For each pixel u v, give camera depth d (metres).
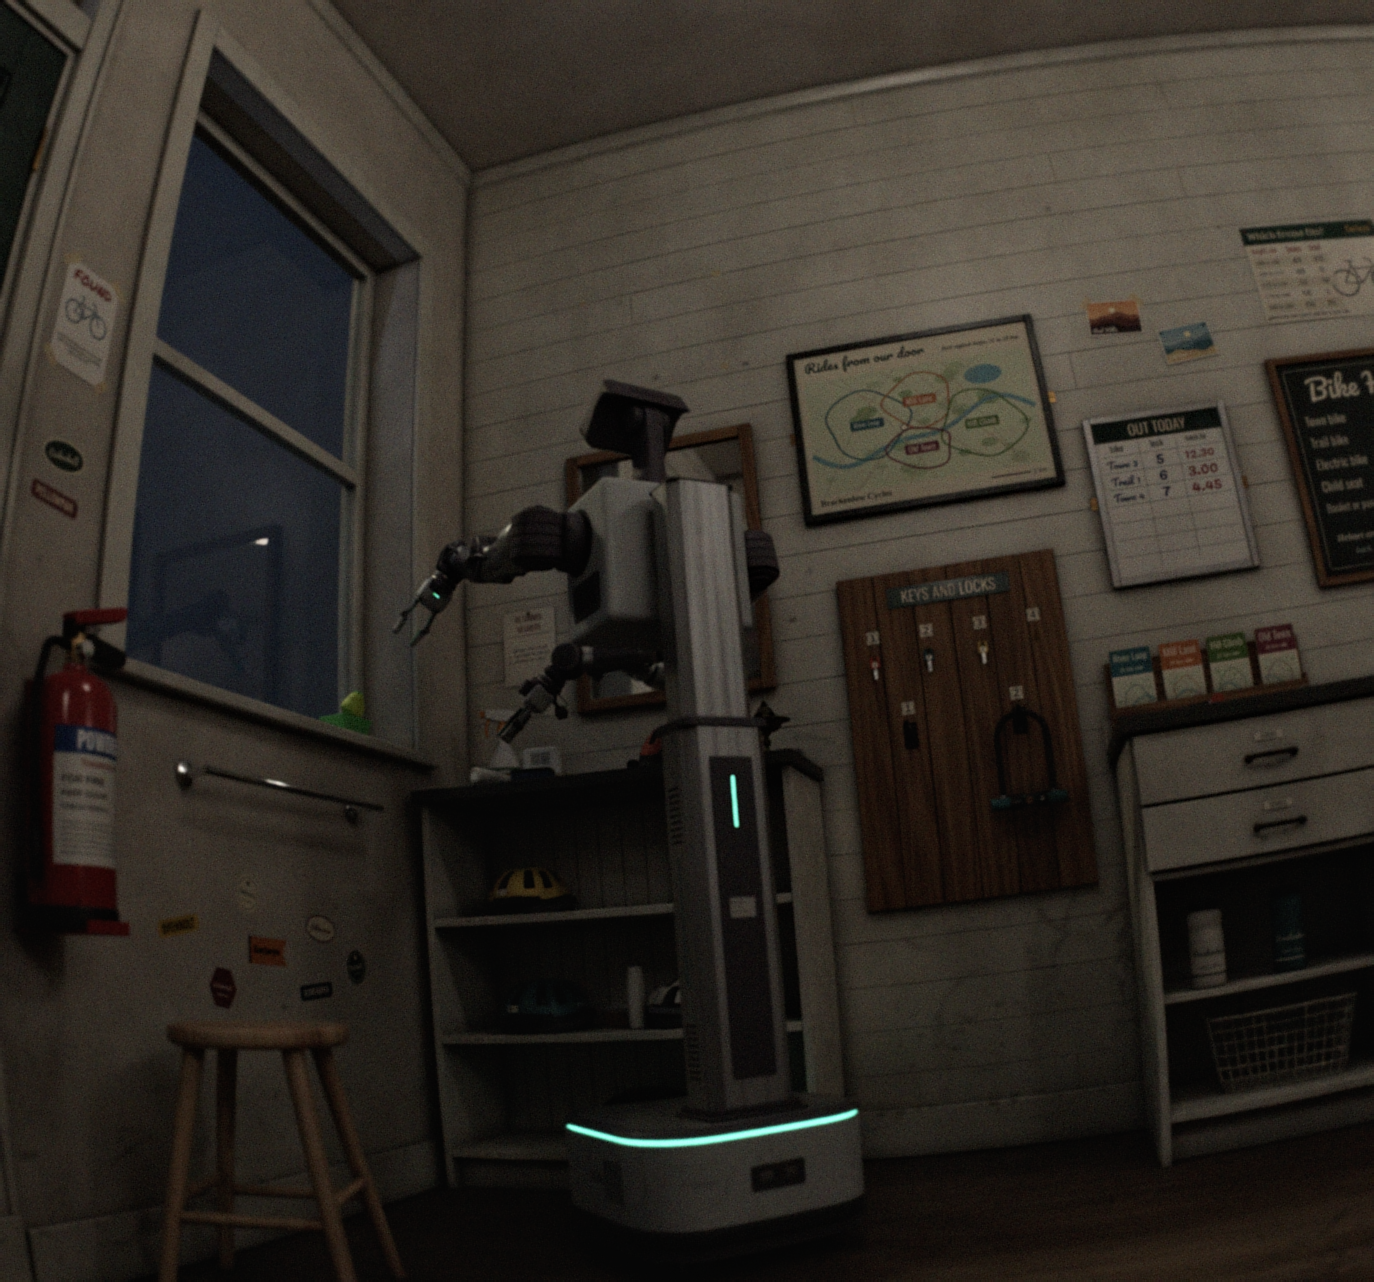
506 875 2.725
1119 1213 1.720
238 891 2.068
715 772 1.935
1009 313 2.973
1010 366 2.924
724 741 1.961
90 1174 1.513
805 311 3.141
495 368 3.382
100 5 1.814
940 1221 1.886
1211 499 2.697
